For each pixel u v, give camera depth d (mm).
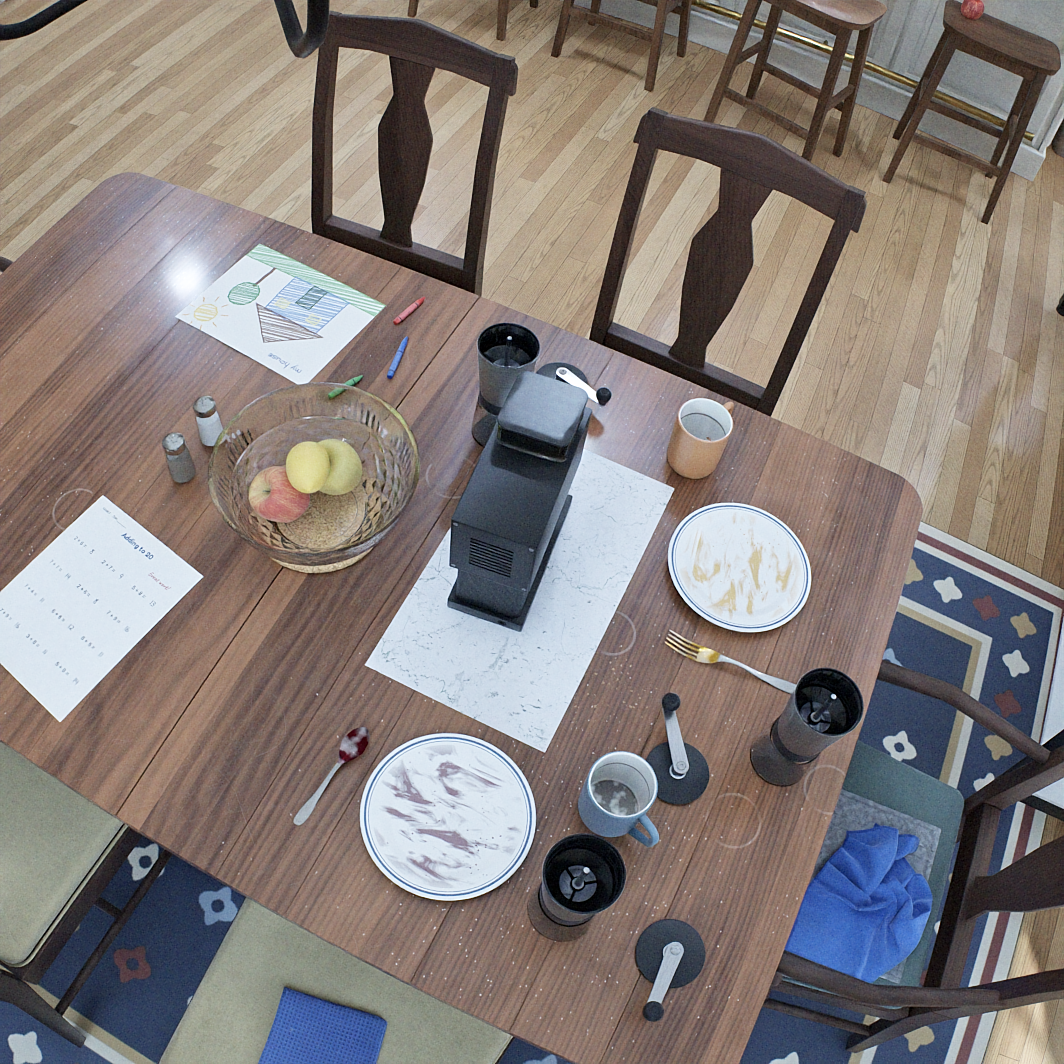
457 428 1496
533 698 1274
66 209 2809
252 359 1537
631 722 1269
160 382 1499
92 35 3379
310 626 1302
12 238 2729
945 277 2972
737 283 1802
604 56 3471
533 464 1203
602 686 1293
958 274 2990
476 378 1551
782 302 2817
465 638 1312
